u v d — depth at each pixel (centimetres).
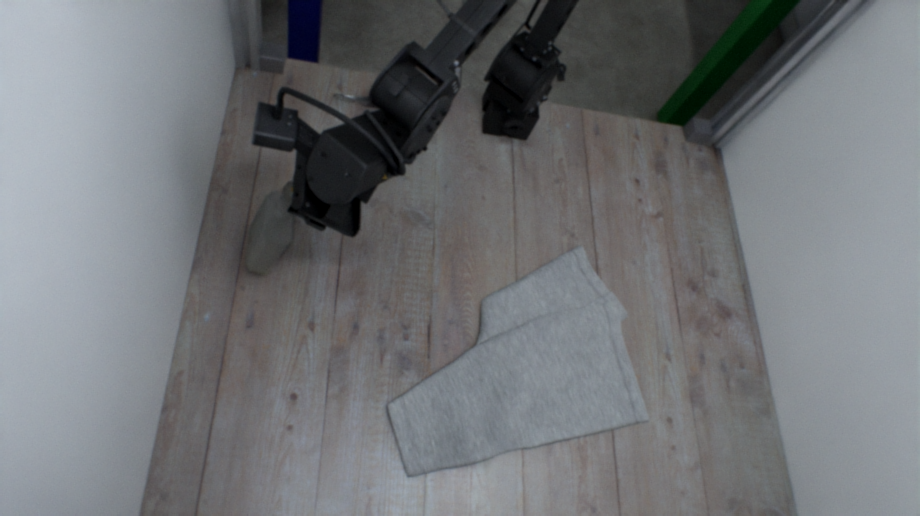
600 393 95.4
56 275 43.5
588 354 97.6
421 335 93.0
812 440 93.9
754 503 94.2
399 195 102.4
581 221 109.0
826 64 99.6
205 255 90.3
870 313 86.5
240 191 96.0
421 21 241.4
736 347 105.5
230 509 77.3
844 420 88.6
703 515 91.5
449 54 64.9
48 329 43.1
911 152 83.0
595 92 247.4
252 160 98.7
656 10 278.6
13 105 35.0
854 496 85.5
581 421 92.7
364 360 89.4
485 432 86.7
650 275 107.6
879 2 90.7
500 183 108.3
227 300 88.3
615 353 98.9
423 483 84.1
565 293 101.4
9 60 33.9
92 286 50.7
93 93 46.2
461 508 83.9
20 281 38.2
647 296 105.6
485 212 105.0
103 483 59.4
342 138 62.7
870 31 91.8
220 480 78.4
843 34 96.8
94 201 49.0
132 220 59.3
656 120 248.9
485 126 110.4
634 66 259.4
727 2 294.0
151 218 65.7
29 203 38.3
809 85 102.8
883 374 83.4
